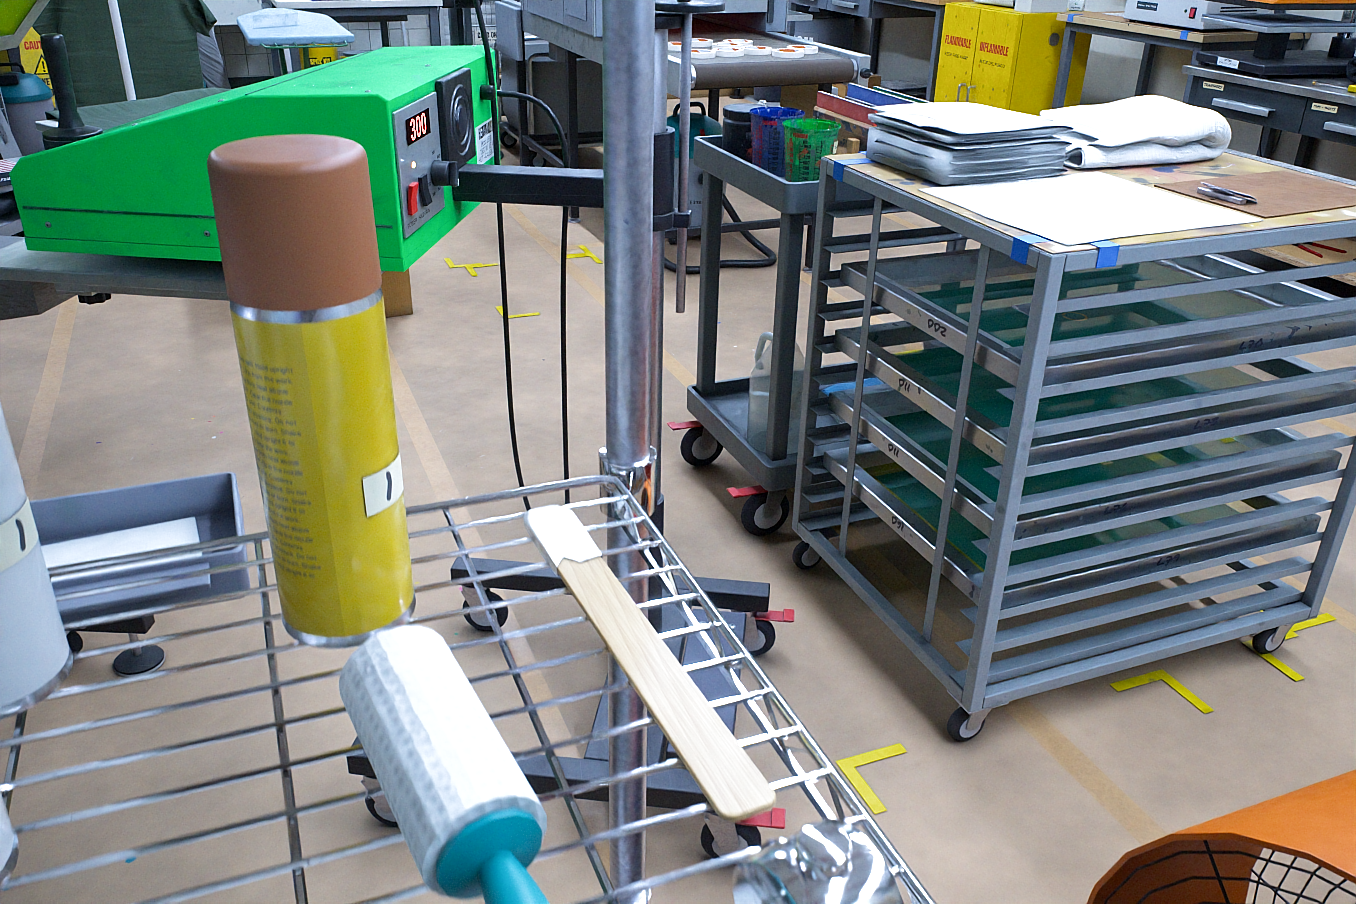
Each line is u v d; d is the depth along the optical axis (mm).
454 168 1474
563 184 1550
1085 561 1921
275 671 522
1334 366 3677
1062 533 1868
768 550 2588
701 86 3730
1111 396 2064
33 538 480
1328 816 925
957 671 2001
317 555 508
